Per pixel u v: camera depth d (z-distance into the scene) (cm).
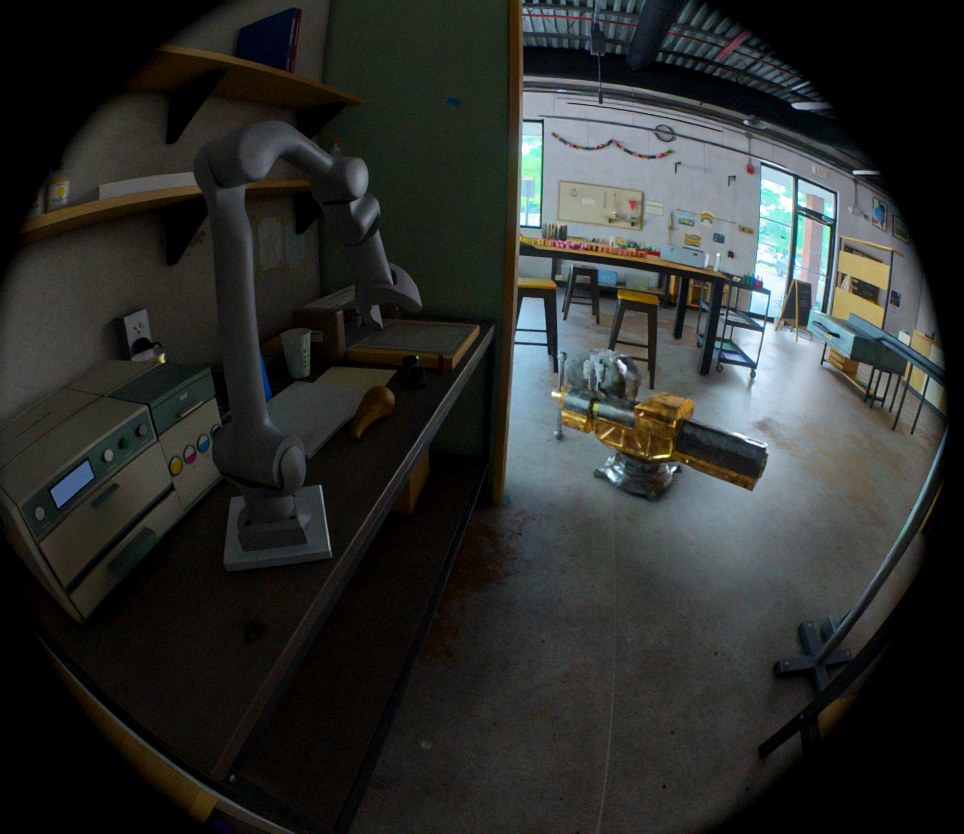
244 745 29.5
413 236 147.9
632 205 579.0
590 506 189.2
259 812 64.6
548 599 142.6
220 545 51.8
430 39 110.2
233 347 42.1
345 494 64.0
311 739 72.2
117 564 39.3
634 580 148.3
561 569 155.5
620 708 100.9
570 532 174.1
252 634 39.9
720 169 513.2
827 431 254.7
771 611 123.8
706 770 74.7
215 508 58.6
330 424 81.6
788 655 103.6
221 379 102.4
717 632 120.9
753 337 490.7
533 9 313.9
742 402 296.0
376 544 132.8
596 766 84.2
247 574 47.9
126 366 60.6
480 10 100.8
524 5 311.0
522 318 476.6
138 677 30.4
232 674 34.6
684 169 532.7
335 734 74.4
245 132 31.8
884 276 258.3
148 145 65.6
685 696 100.5
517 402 283.4
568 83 518.8
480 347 128.5
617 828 64.6
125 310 75.6
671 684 105.6
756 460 151.5
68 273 56.0
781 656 104.2
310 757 67.8
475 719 101.1
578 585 147.9
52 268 51.1
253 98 91.0
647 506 187.9
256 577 47.6
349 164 51.8
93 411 44.8
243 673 35.1
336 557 52.2
